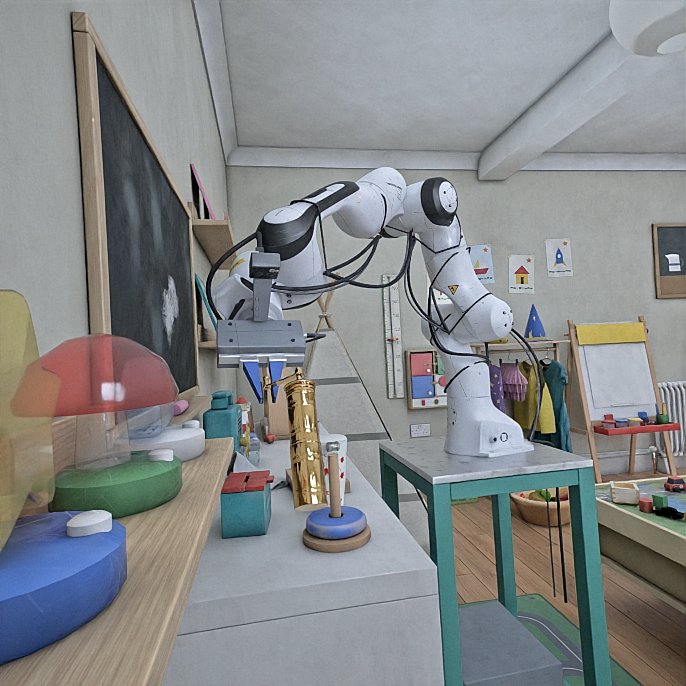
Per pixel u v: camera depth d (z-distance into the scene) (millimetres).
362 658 624
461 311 1135
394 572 635
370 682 625
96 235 520
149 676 150
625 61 2112
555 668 1086
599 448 3613
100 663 157
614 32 1545
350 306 3303
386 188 953
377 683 626
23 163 396
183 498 327
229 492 781
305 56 2214
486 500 3130
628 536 1605
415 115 2825
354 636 623
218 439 545
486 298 1120
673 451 3608
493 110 2823
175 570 219
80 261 505
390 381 3324
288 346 708
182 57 1392
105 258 531
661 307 3742
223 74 2298
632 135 3311
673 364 3746
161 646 166
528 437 1234
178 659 584
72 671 154
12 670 157
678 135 3368
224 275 2566
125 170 657
